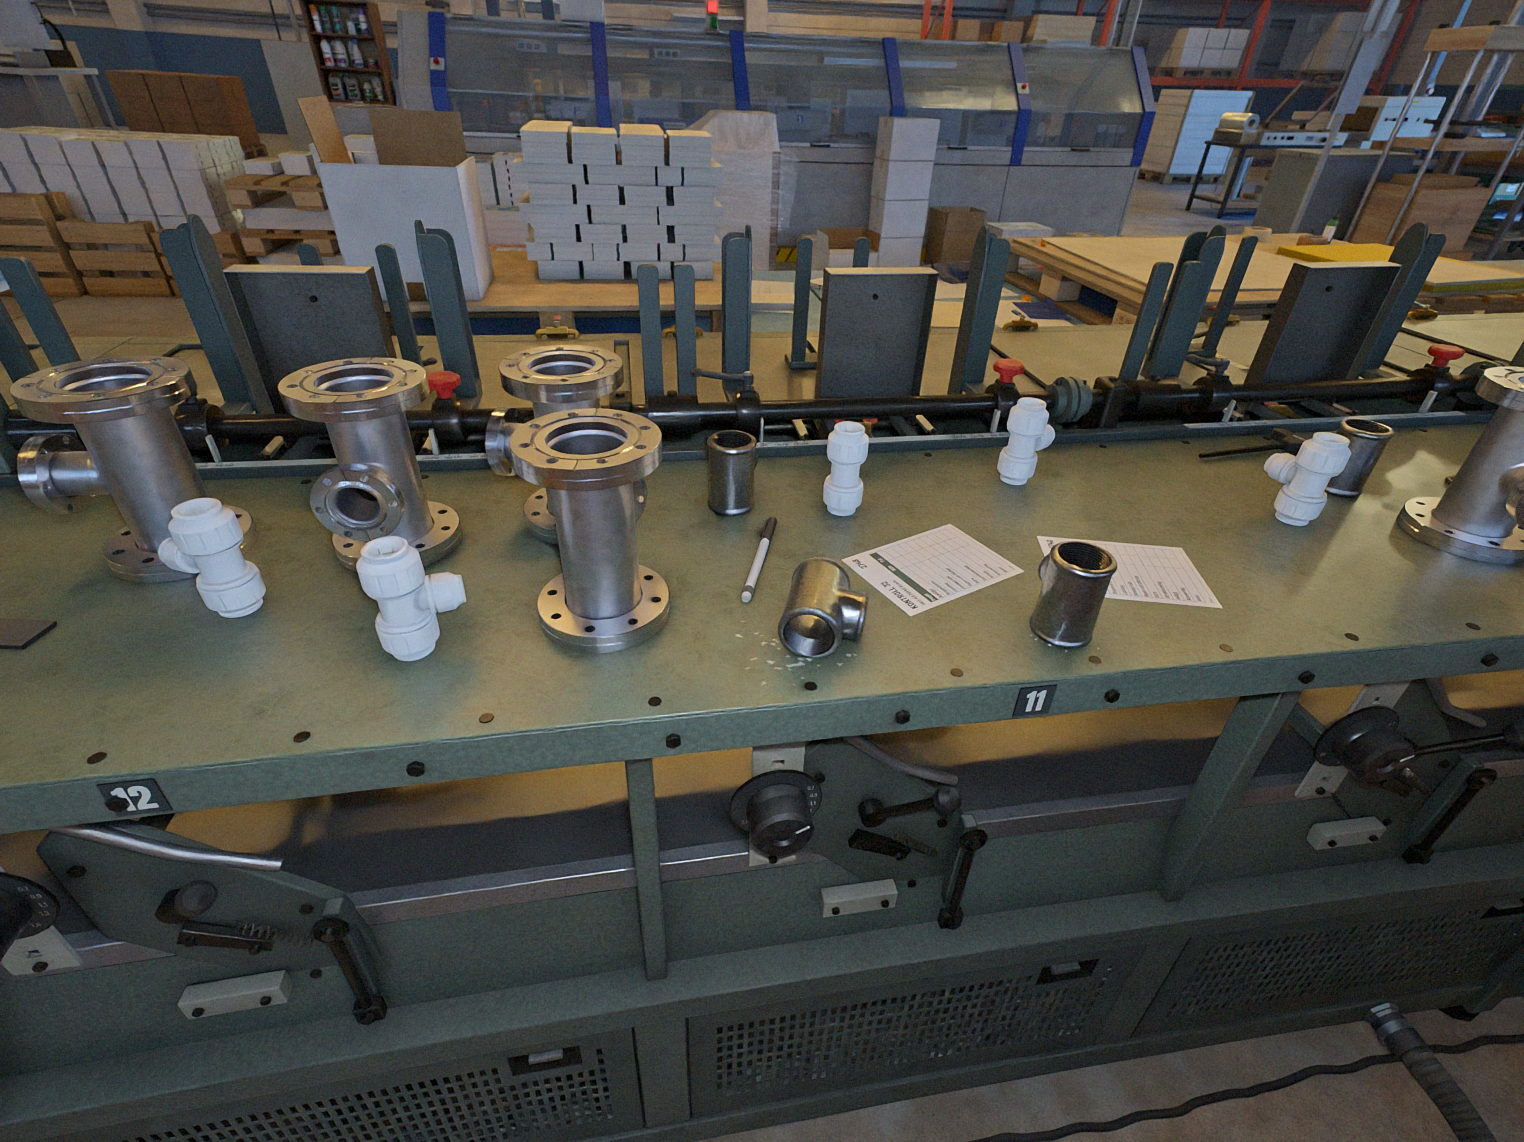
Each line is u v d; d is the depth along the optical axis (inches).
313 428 33.50
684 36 220.42
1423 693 33.91
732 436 31.68
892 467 36.36
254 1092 31.01
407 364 26.85
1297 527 32.67
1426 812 39.17
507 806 35.40
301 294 33.08
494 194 203.59
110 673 22.65
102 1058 30.80
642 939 31.97
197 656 23.38
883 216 221.91
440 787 36.64
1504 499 30.27
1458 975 47.17
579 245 99.33
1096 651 25.07
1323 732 32.66
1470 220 253.42
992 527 31.79
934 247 237.15
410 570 21.88
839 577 25.09
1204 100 431.48
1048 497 34.27
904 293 37.62
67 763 19.83
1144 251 124.66
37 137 169.66
